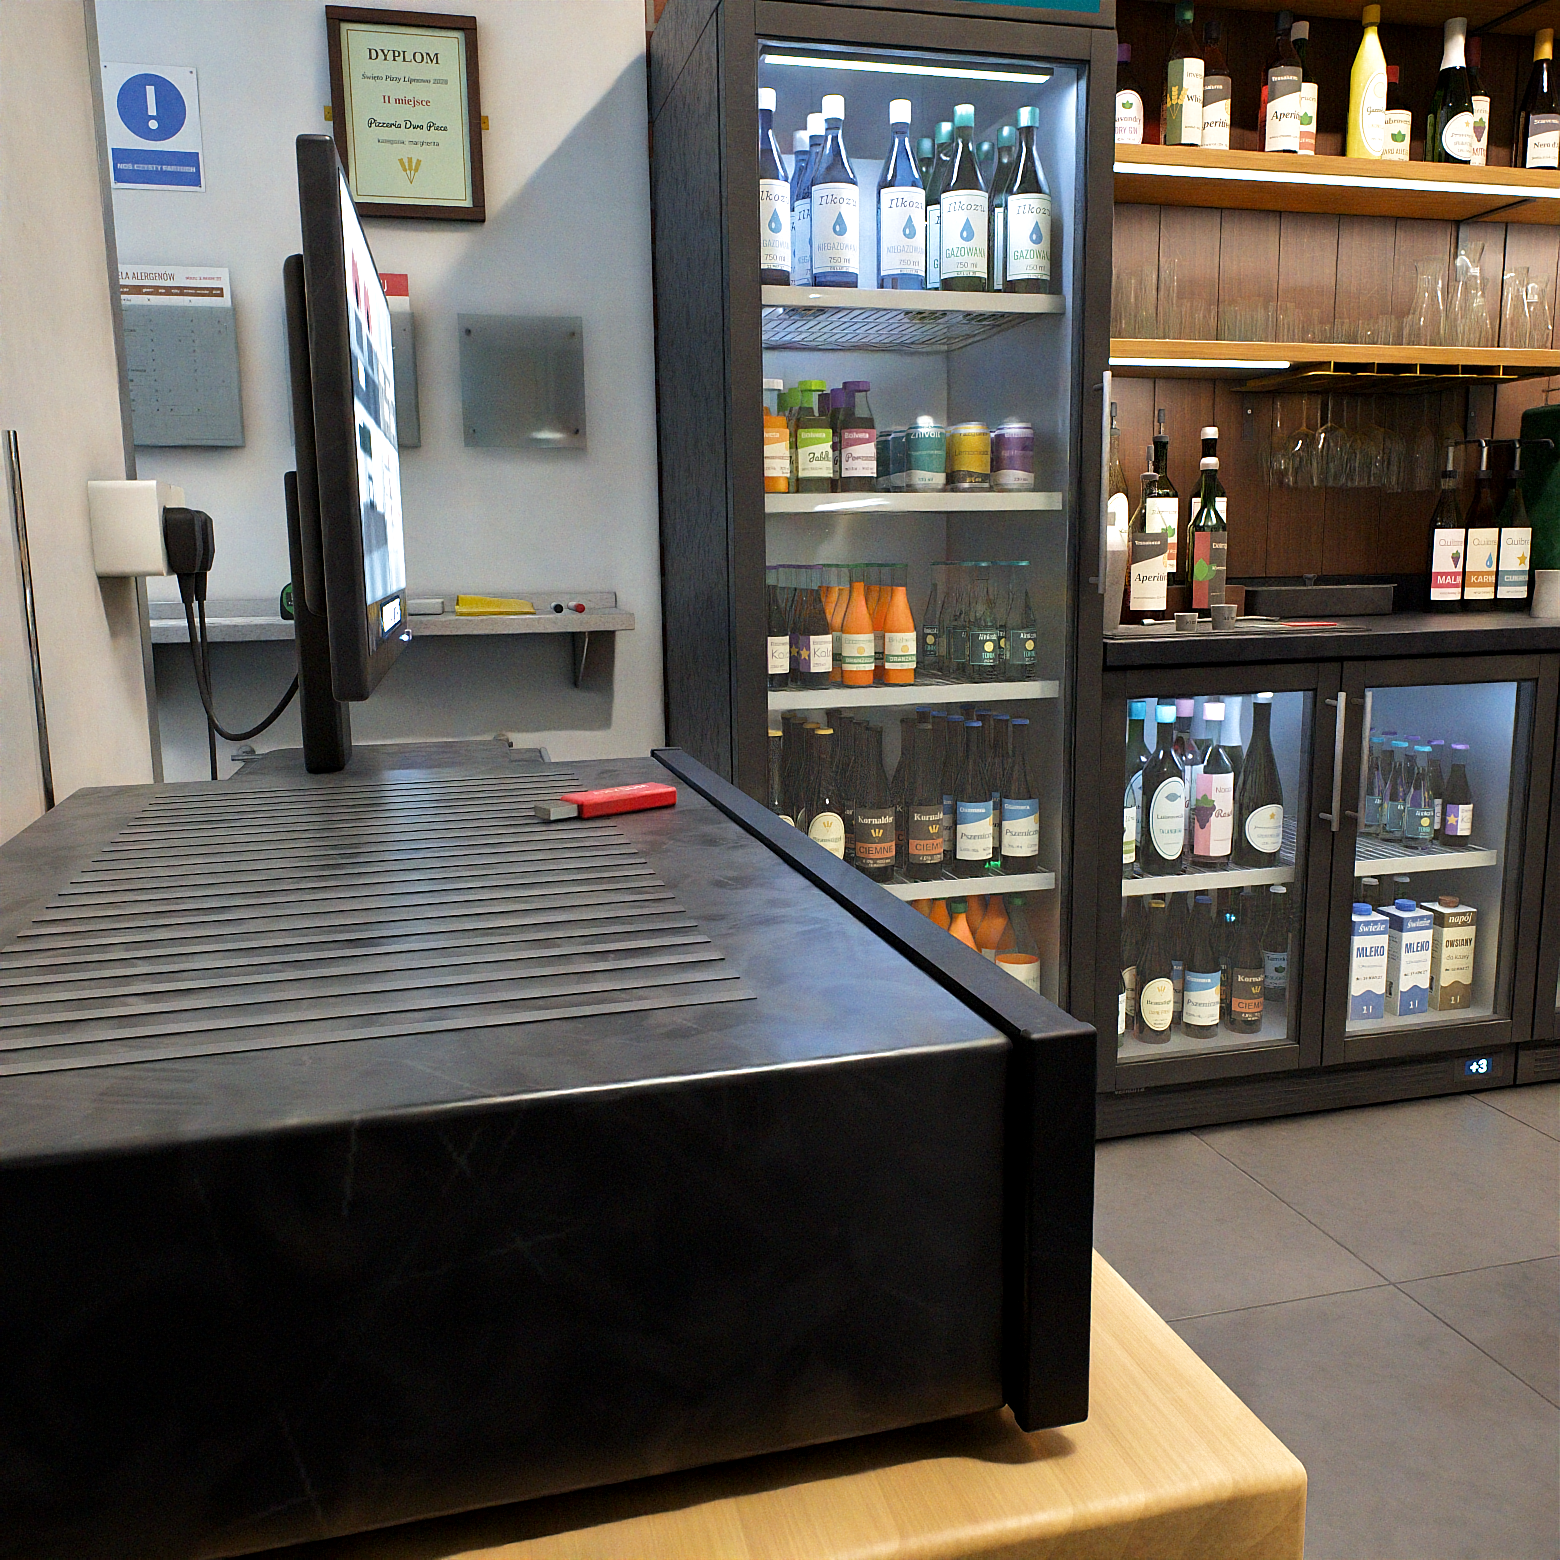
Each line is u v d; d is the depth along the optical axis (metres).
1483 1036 2.550
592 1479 0.273
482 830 0.506
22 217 0.931
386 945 0.358
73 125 1.092
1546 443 2.845
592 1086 0.262
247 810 0.551
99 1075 0.271
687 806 0.547
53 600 0.955
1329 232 2.865
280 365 2.414
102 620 1.096
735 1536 0.273
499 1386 0.265
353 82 2.364
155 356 2.338
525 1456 0.269
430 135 2.407
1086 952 2.291
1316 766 2.369
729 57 1.927
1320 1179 2.276
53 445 0.978
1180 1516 0.284
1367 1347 1.800
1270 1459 0.293
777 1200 0.275
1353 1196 2.216
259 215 2.369
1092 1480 0.287
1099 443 2.155
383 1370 0.258
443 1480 0.265
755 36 1.935
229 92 2.328
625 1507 0.281
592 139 2.485
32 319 0.942
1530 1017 2.571
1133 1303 0.354
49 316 0.987
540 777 0.623
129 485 1.079
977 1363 0.293
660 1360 0.273
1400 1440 1.613
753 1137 0.271
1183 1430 0.303
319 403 0.658
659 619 2.650
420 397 2.480
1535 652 2.471
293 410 0.720
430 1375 0.261
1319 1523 1.479
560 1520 0.278
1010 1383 0.298
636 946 0.352
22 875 0.444
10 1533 0.244
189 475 2.405
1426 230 2.921
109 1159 0.239
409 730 2.566
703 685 2.320
